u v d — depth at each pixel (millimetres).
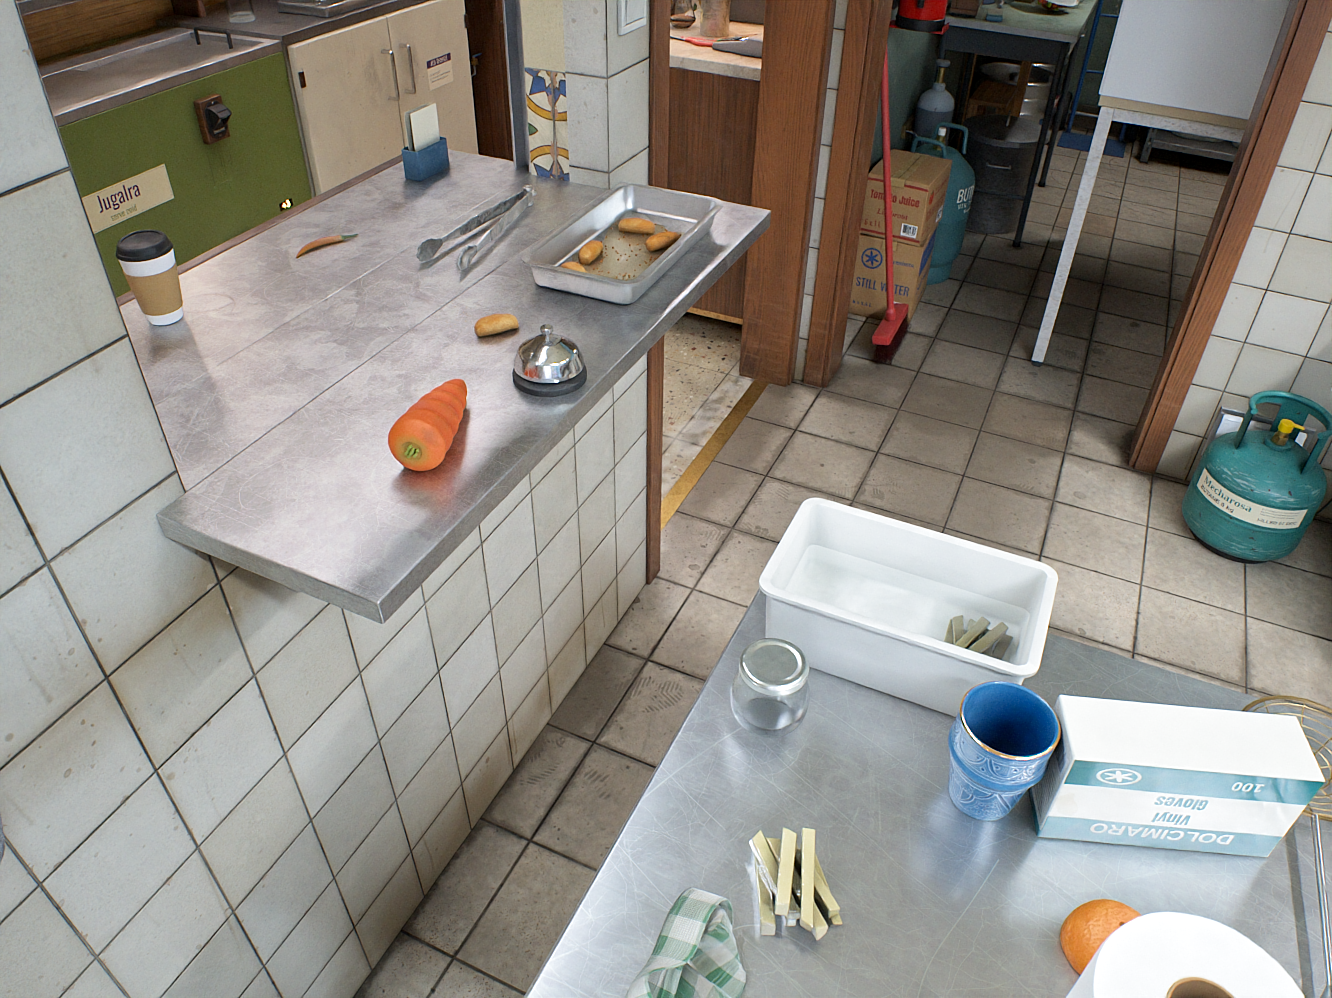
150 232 1161
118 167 2506
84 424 811
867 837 799
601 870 770
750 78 2684
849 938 730
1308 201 2181
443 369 1126
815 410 2938
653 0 1516
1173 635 2230
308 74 2985
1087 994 490
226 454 987
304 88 2988
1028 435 2863
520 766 1910
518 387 1094
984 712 818
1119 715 765
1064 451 2803
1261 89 2182
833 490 2631
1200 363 2503
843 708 906
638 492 2107
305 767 1252
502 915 1665
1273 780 723
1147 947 502
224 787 1112
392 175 1611
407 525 906
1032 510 2584
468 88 3748
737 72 2689
